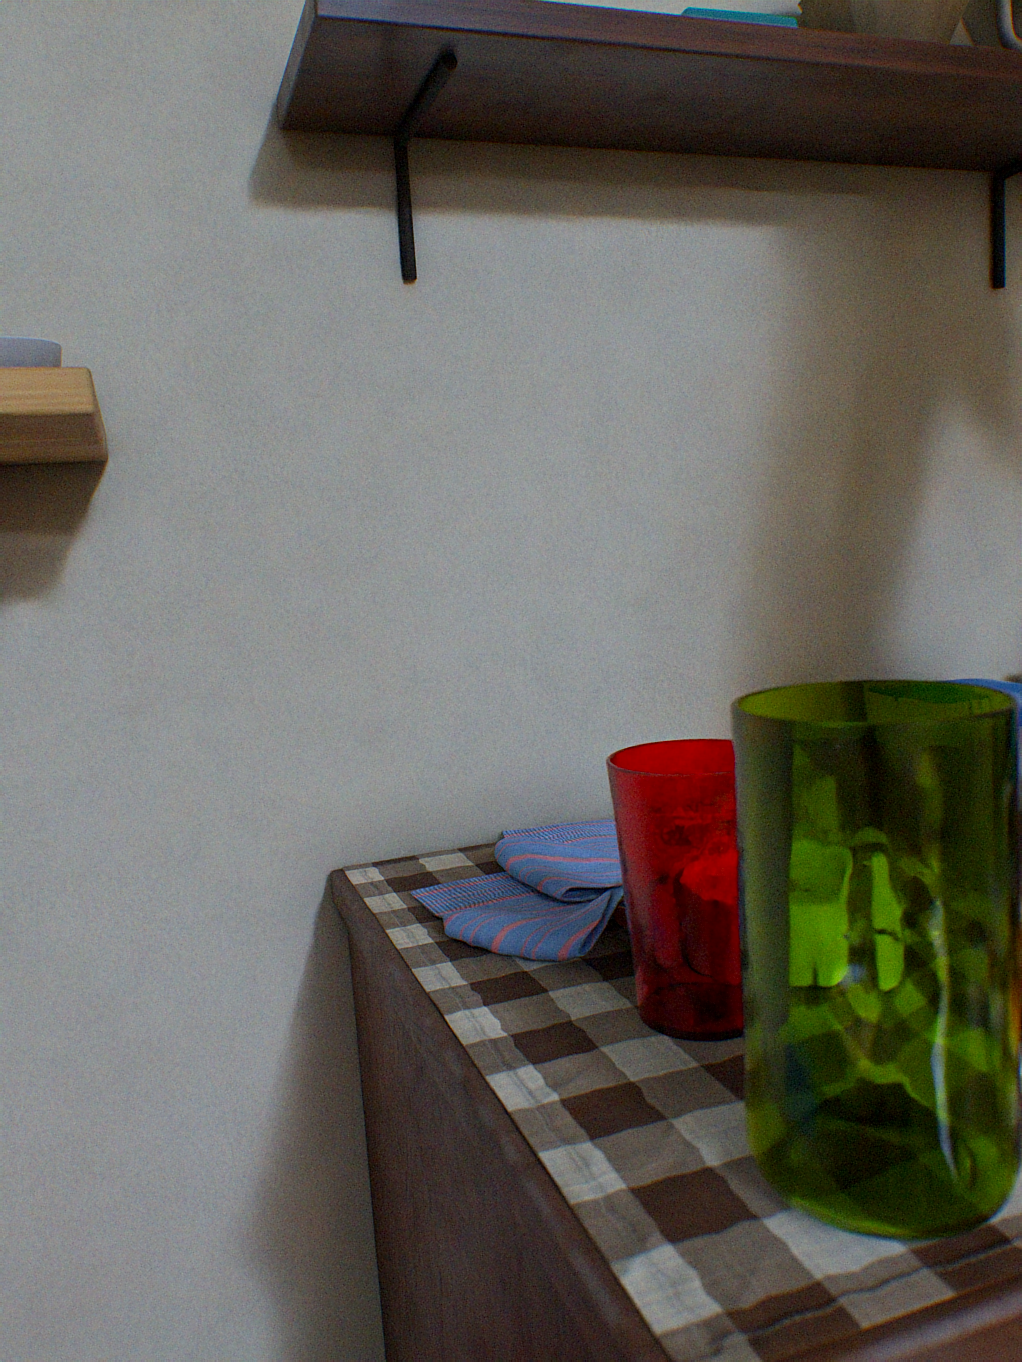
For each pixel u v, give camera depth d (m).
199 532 0.612
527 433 0.671
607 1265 0.282
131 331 0.590
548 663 0.691
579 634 0.696
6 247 0.565
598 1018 0.422
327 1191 0.679
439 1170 0.475
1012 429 0.794
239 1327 0.669
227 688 0.626
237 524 0.619
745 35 0.546
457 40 0.508
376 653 0.653
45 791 0.599
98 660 0.601
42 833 0.601
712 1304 0.264
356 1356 0.697
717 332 0.707
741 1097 0.358
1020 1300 0.261
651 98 0.591
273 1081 0.660
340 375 0.629
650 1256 0.283
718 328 0.707
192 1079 0.643
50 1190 0.622
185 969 0.635
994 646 0.810
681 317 0.697
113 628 0.602
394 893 0.594
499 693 0.682
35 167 0.566
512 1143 0.342
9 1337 0.623
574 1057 0.393
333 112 0.582
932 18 0.616
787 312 0.722
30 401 0.397
